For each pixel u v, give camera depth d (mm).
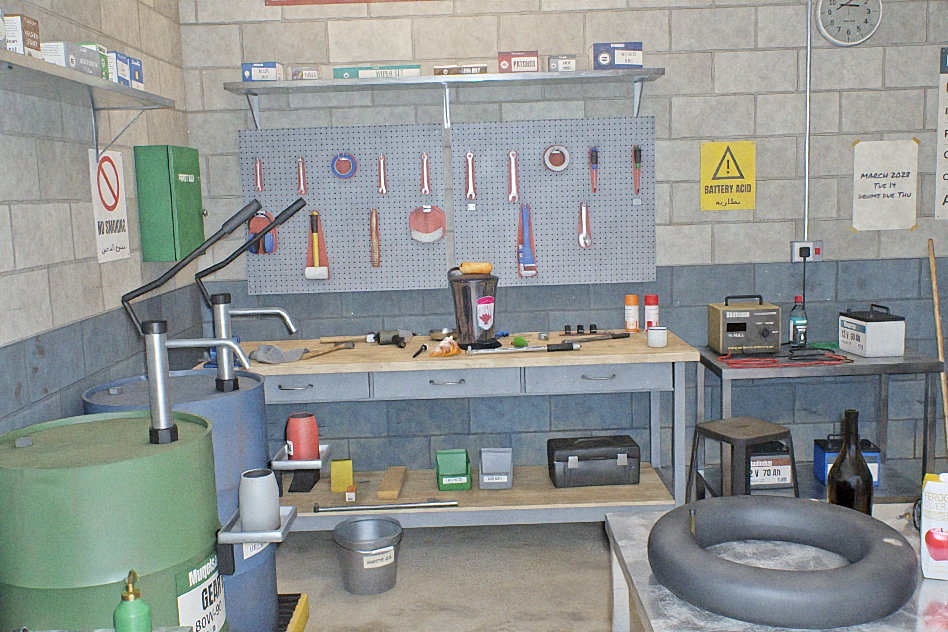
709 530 1890
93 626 2198
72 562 2170
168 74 4084
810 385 4507
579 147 4328
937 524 1722
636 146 4300
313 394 3869
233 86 4057
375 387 3865
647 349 3889
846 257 4424
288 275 4406
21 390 2680
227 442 2875
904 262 4427
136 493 2207
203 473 2388
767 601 1549
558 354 3842
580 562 3929
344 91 4295
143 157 3634
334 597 3667
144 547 2231
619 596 2135
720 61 4300
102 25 3364
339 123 4334
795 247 4368
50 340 2872
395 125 4313
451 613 3494
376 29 4277
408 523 3957
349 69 4159
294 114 4328
